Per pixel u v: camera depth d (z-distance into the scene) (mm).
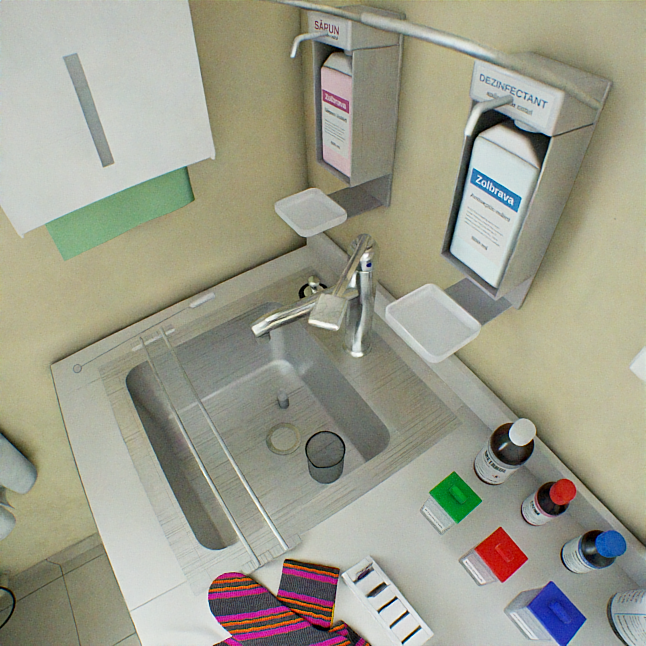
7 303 613
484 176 371
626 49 264
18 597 1171
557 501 471
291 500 757
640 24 251
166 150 502
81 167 449
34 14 326
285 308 573
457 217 442
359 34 413
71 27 348
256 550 529
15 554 1070
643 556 443
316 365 813
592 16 272
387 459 615
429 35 190
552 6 291
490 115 359
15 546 1044
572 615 382
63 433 881
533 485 576
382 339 763
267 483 779
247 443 835
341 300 428
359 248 536
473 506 475
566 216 385
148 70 420
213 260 831
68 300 687
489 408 621
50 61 356
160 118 469
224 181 725
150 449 627
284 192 820
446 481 498
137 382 752
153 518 556
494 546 440
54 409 821
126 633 1117
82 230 553
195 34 521
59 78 371
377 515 562
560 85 230
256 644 444
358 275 594
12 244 561
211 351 827
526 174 330
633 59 263
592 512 496
